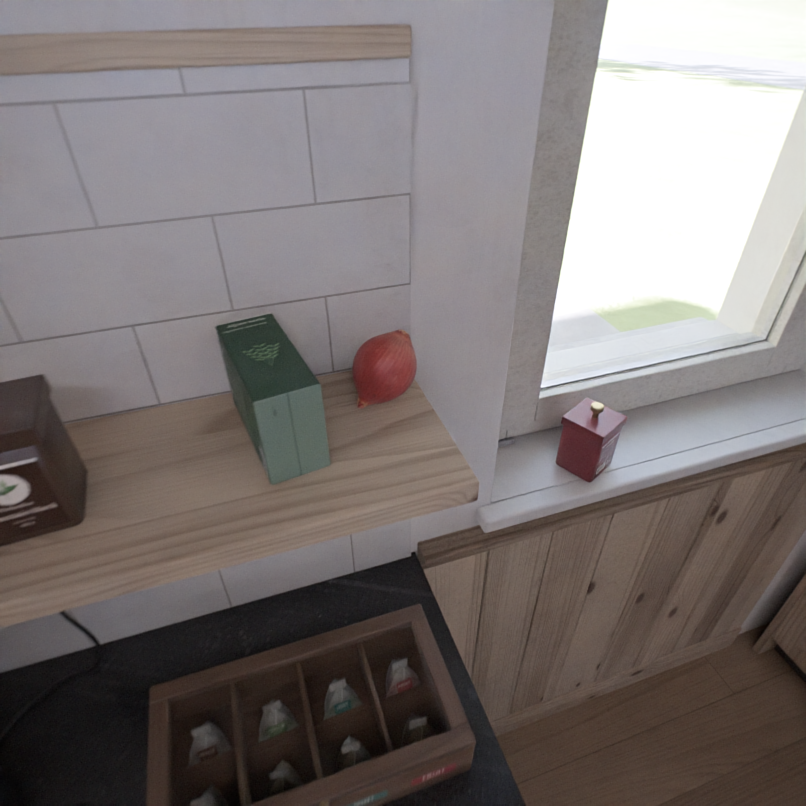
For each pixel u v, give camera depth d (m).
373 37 0.473
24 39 0.403
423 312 0.671
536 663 1.352
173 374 0.601
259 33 0.446
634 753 1.504
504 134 0.575
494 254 0.656
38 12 0.408
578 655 1.407
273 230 0.546
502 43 0.524
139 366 0.583
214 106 0.470
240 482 0.519
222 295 0.568
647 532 1.146
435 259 0.634
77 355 0.555
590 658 1.445
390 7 0.478
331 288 0.602
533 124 0.579
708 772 1.466
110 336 0.555
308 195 0.537
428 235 0.614
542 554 1.060
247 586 0.845
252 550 0.471
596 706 1.604
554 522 0.969
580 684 1.532
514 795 0.658
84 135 0.452
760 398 1.165
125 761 0.691
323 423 0.500
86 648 0.810
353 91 0.497
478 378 0.763
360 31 0.467
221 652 0.803
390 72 0.498
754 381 1.216
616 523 1.083
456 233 0.624
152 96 0.452
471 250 0.643
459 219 0.615
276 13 0.455
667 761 1.488
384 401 0.598
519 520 0.927
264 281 0.573
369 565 0.914
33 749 0.702
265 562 0.827
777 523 1.336
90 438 0.572
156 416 0.600
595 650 1.424
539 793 1.431
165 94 0.454
